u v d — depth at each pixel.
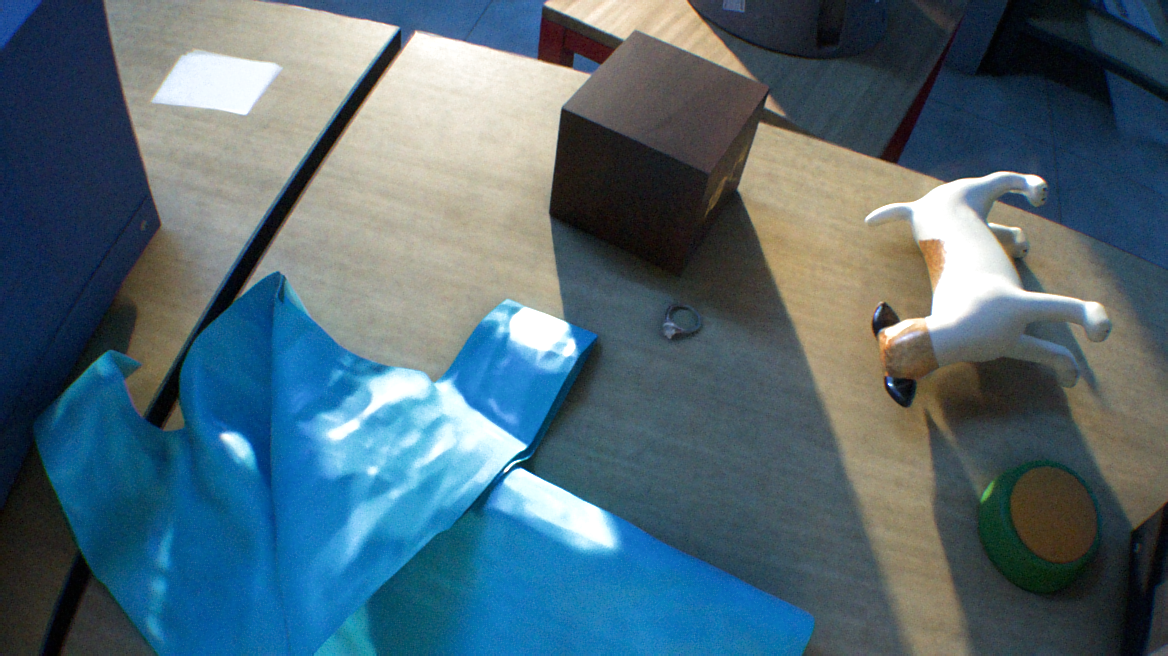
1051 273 0.576
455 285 0.514
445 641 0.397
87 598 0.388
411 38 0.627
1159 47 2.118
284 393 0.397
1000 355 0.490
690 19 0.959
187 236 0.513
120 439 0.392
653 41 0.521
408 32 1.998
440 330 0.497
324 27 0.627
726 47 0.939
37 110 0.349
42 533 0.401
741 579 0.439
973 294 0.487
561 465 0.462
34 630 0.371
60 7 0.334
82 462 0.369
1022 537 0.442
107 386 0.381
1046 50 2.306
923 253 0.536
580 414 0.479
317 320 0.492
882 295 0.546
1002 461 0.491
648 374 0.497
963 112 2.076
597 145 0.489
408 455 0.402
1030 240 0.590
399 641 0.397
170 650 0.380
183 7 0.631
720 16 0.948
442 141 0.574
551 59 0.995
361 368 0.417
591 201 0.524
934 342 0.474
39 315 0.403
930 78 1.181
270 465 0.415
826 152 0.609
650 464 0.468
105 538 0.393
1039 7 2.070
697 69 0.512
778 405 0.495
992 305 0.481
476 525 0.407
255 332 0.440
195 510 0.414
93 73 0.386
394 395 0.420
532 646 0.387
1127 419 0.517
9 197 0.347
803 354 0.515
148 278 0.493
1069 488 0.461
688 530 0.450
